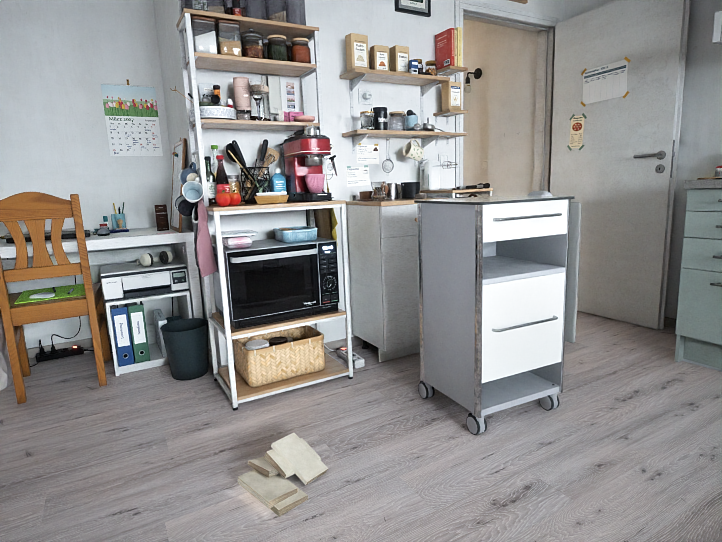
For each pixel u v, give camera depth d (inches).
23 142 103.31
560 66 124.32
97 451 68.21
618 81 111.31
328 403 80.45
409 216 93.53
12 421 78.42
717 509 51.56
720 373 86.15
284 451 59.89
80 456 67.07
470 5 111.35
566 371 89.77
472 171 166.15
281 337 90.91
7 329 82.99
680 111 101.52
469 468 60.71
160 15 105.58
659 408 74.23
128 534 51.32
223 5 84.57
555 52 125.10
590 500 53.81
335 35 96.01
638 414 72.63
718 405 74.42
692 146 104.38
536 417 72.97
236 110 83.62
